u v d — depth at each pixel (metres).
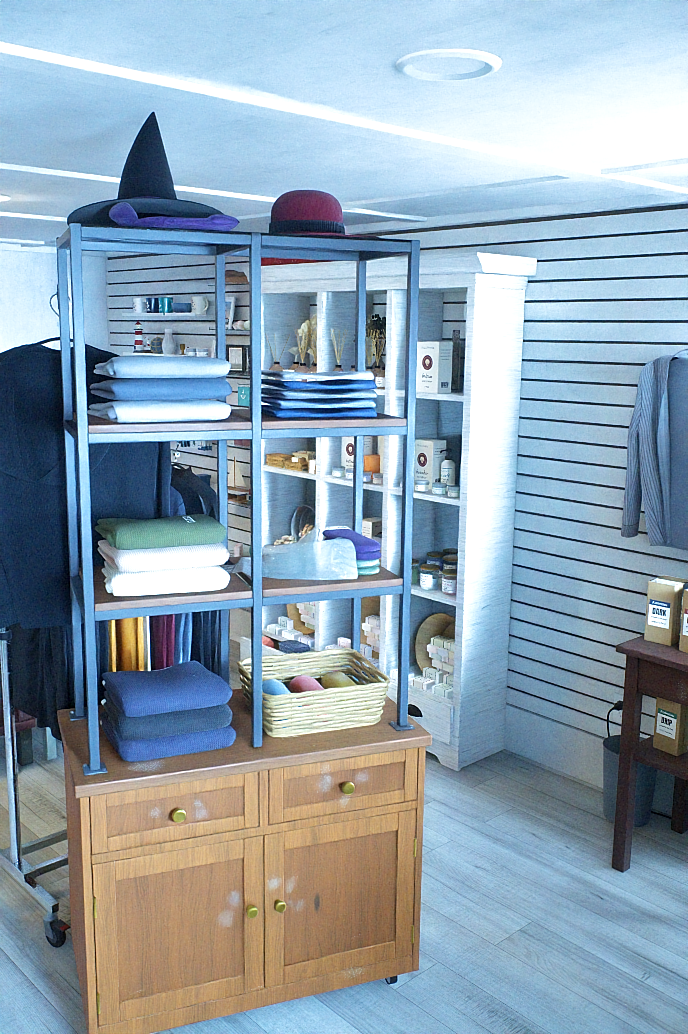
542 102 2.071
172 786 2.268
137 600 2.212
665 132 2.360
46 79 1.932
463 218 4.017
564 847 3.390
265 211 4.028
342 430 2.312
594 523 3.743
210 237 2.125
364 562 2.446
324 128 2.282
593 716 3.840
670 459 3.376
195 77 1.902
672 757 3.138
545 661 3.972
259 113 2.133
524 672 4.059
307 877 2.445
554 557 3.879
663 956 2.802
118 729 2.269
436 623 4.256
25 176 3.176
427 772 3.955
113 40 1.665
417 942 2.592
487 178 3.096
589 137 2.432
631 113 2.163
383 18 1.530
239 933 2.406
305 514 4.852
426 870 3.234
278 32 1.608
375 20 1.540
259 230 4.797
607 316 3.579
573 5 1.458
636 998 2.623
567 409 3.754
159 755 2.294
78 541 2.549
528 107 2.118
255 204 3.808
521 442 3.933
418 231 4.232
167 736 2.296
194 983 2.387
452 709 3.937
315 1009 2.565
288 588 2.336
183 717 2.308
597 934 2.901
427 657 4.271
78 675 2.538
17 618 2.545
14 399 2.439
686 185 3.188
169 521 2.290
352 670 2.755
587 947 2.839
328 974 2.513
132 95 2.055
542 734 4.027
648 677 3.079
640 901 3.073
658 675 3.052
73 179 3.114
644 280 3.454
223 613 2.647
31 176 3.063
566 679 3.905
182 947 2.358
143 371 2.127
